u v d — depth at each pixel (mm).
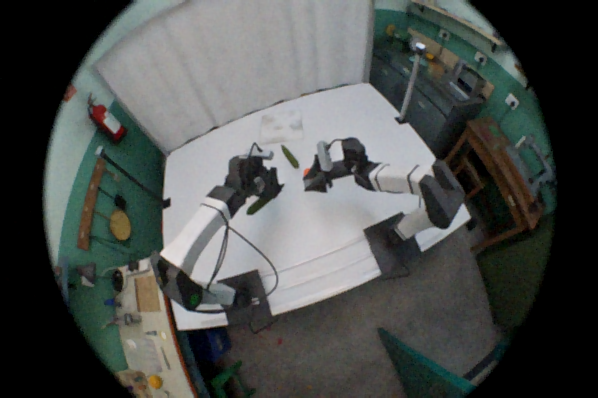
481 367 701
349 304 1275
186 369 559
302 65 964
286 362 1119
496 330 826
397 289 1261
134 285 741
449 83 992
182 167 1031
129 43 428
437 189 313
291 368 1092
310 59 930
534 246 531
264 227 808
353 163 543
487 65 725
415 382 564
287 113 1086
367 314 1219
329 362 1086
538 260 486
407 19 1187
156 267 288
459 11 630
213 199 421
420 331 1069
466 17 614
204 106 975
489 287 981
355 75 1102
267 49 805
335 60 974
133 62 520
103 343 444
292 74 983
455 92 947
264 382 1042
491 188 1180
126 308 674
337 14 691
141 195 1366
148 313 670
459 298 1100
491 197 1201
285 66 927
